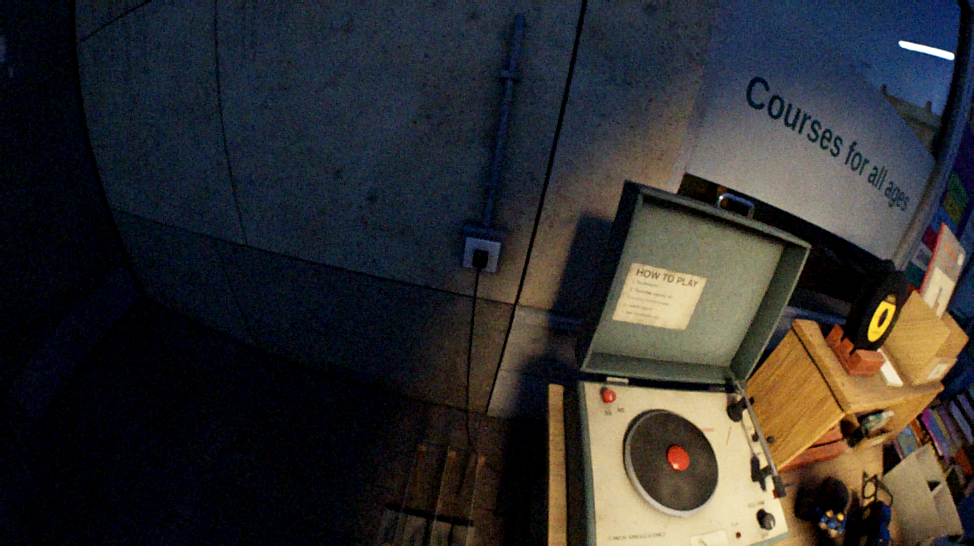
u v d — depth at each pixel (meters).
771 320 0.430
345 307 1.023
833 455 0.371
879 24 1.676
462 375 1.138
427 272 0.898
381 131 0.694
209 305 1.179
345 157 0.737
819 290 1.360
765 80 0.673
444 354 1.084
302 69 0.620
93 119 0.688
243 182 0.803
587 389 0.459
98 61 0.546
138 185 0.855
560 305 0.908
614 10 0.499
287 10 0.539
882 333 0.286
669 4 0.468
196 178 0.811
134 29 0.509
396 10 0.543
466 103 0.643
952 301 0.778
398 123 0.680
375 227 0.838
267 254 0.944
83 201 0.794
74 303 0.773
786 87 0.662
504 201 0.757
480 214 0.783
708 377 0.483
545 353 1.008
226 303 1.140
